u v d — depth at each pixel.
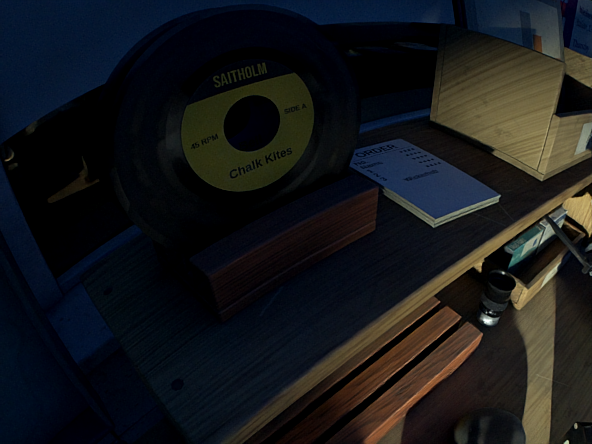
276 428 0.440
